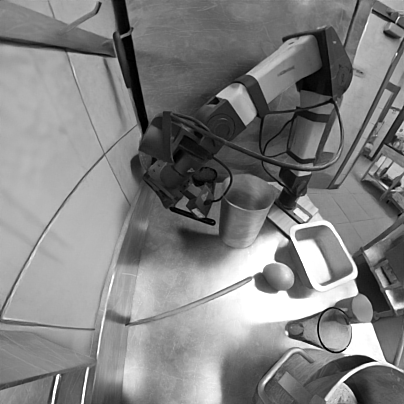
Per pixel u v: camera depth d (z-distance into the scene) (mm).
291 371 132
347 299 209
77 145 177
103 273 234
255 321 249
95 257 218
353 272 228
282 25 185
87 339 151
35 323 86
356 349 161
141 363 195
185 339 232
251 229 301
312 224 329
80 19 80
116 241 294
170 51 246
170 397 153
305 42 111
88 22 119
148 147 200
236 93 165
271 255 349
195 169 253
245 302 278
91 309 181
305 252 343
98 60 174
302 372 116
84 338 146
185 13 179
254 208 381
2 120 64
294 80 158
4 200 77
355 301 209
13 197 86
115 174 298
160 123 187
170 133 188
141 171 448
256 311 263
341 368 143
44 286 111
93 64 166
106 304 195
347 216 1451
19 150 88
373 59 554
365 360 97
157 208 480
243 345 218
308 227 327
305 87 200
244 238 328
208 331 243
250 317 256
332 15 142
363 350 155
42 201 123
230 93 171
